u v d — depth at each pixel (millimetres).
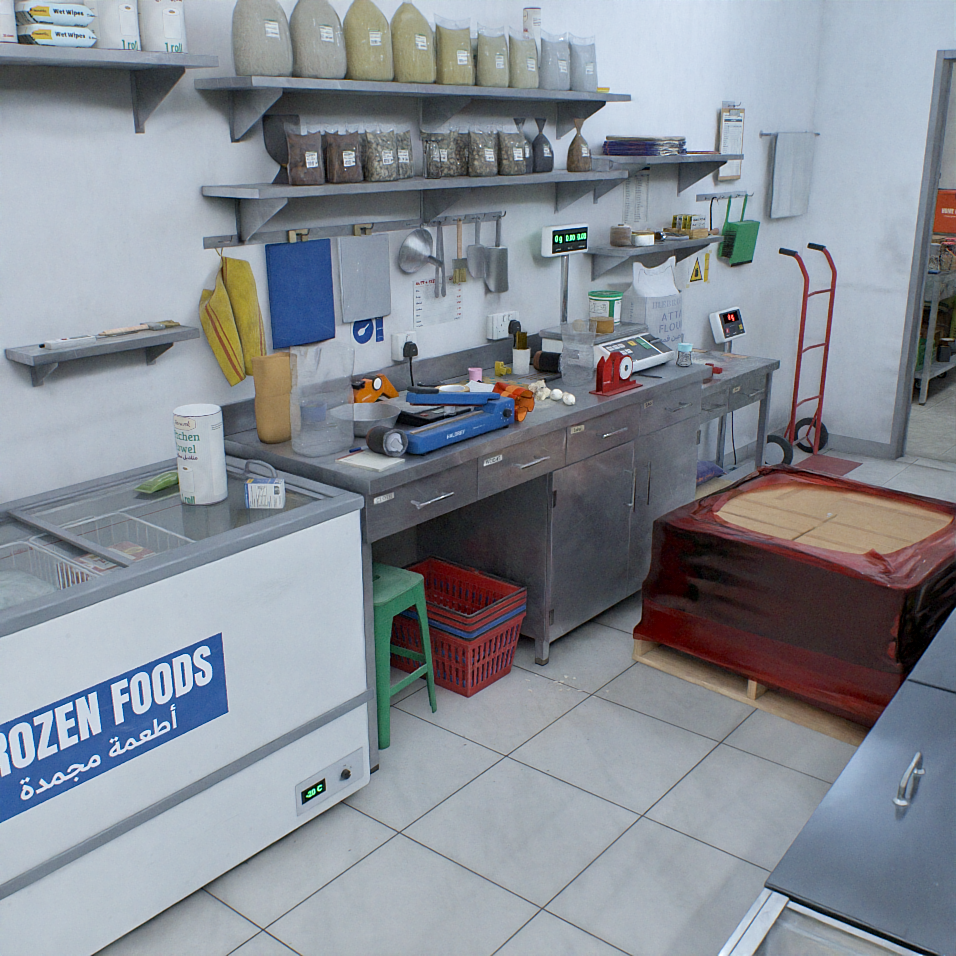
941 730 1685
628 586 3837
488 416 3026
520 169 3507
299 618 2508
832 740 3123
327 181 2988
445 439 2892
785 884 1340
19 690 1981
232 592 2334
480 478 3037
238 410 3045
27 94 2423
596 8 3995
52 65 2415
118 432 2784
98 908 2221
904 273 5530
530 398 3181
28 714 2004
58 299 2582
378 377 3295
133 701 2186
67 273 2586
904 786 1495
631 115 4314
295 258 3098
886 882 1342
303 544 2470
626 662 3587
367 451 2852
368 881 2535
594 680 3469
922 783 1547
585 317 4347
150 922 2399
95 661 2097
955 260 6978
